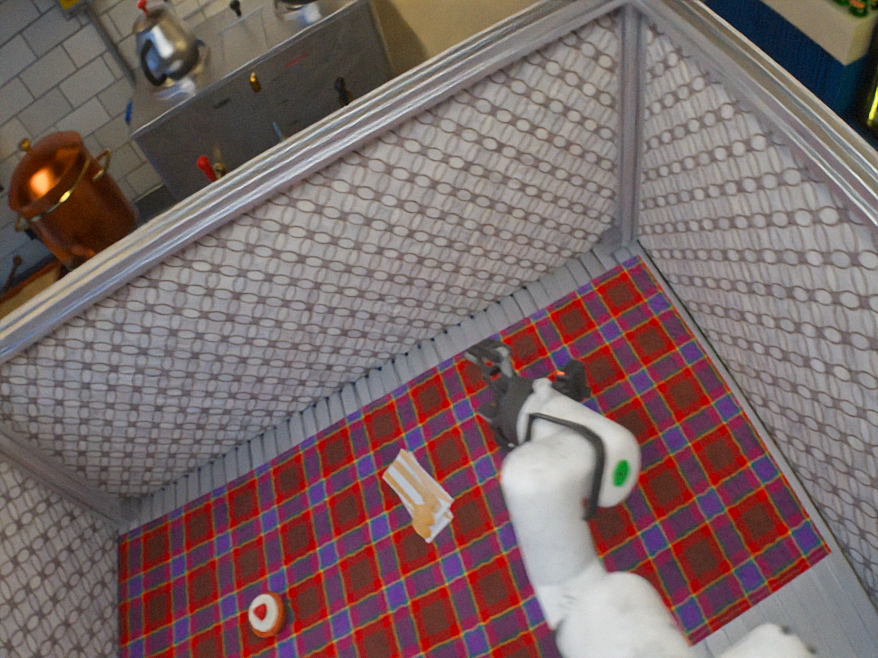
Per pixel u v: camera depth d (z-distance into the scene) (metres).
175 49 1.138
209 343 1.063
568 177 1.122
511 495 0.516
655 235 1.175
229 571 1.147
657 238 1.170
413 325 1.249
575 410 0.587
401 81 0.847
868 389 0.674
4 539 0.938
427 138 0.941
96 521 1.219
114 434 1.127
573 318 1.218
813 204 0.669
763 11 1.636
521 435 0.635
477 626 0.962
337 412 1.273
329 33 1.160
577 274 1.274
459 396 1.202
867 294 0.624
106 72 1.381
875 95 1.398
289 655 1.025
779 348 0.860
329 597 1.061
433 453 1.152
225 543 1.183
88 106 1.417
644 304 1.185
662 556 0.931
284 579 1.105
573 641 0.388
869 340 0.645
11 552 0.943
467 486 1.095
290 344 1.146
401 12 1.582
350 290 1.107
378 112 0.833
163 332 1.004
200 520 1.230
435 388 1.229
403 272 1.128
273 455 1.264
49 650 0.943
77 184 1.234
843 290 0.666
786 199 0.719
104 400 1.056
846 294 0.662
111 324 0.948
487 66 0.848
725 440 0.995
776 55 1.654
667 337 1.131
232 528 1.197
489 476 1.093
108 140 1.498
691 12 0.750
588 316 1.210
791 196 0.707
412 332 1.263
